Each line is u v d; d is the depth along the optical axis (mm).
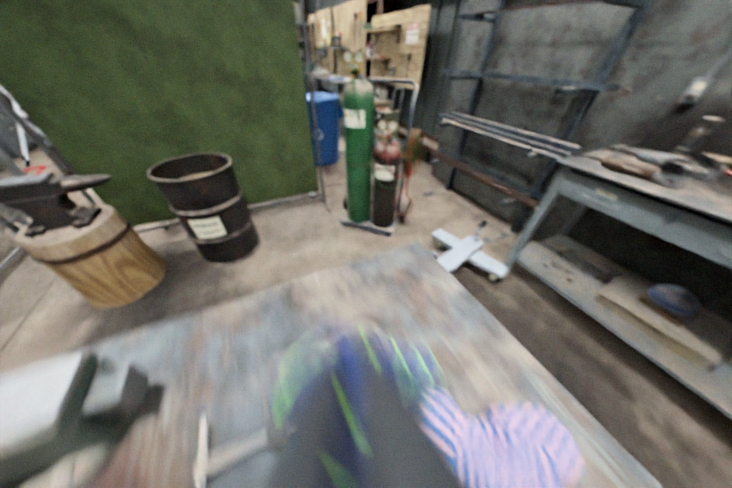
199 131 1676
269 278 1684
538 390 385
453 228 2204
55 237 1199
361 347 106
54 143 1409
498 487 294
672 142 1234
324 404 70
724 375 1017
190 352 423
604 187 1067
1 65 1172
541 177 1817
